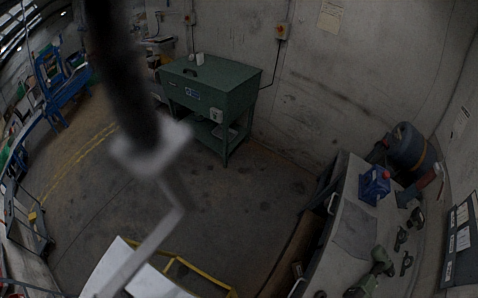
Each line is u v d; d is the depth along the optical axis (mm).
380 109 873
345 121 1134
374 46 647
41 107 1373
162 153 118
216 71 1189
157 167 110
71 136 1928
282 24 889
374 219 525
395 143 702
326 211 1318
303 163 1730
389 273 325
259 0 885
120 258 400
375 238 470
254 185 1625
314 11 745
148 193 1493
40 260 541
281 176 1704
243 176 1686
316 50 934
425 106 562
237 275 1089
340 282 384
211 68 1226
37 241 647
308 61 1026
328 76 1005
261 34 1086
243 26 1113
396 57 573
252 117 1652
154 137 116
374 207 565
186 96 1273
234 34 1209
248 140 1928
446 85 291
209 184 1608
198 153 1846
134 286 350
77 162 1630
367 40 655
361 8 527
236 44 1271
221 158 1818
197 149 1882
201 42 1454
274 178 1685
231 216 1413
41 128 2058
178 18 1366
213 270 1106
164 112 2301
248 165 1776
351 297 301
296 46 1002
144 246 203
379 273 342
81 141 1870
